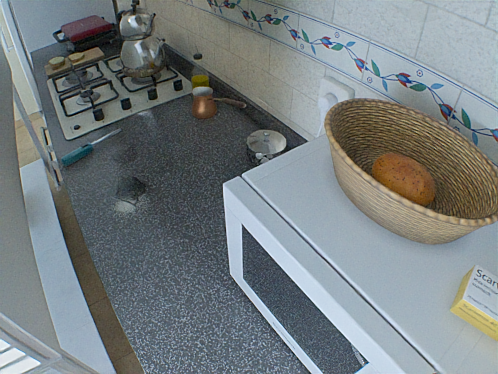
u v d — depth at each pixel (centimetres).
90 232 71.1
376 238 37.7
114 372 106.0
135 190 80.5
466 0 37.8
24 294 51.2
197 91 102.8
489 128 44.0
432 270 34.1
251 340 54.6
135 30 103.7
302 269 35.3
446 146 42.3
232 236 50.9
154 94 109.6
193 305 59.3
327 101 67.1
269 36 80.5
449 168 42.4
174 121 102.3
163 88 117.0
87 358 108.9
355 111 46.4
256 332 55.6
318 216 40.2
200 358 52.1
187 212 75.7
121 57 111.8
